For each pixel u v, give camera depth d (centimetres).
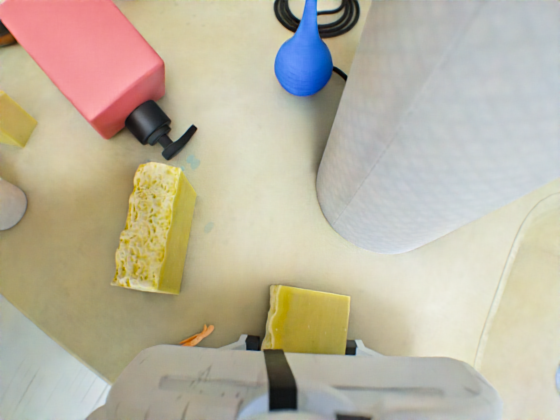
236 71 32.8
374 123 14.4
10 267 26.4
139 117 26.2
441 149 12.0
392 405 12.1
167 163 29.6
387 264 27.0
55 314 25.4
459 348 25.0
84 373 34.4
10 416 32.4
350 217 23.3
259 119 31.1
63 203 28.3
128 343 24.9
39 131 30.6
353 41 34.3
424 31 9.3
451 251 27.4
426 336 25.3
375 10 11.8
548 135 8.9
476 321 25.6
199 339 24.7
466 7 7.6
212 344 25.0
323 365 17.7
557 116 8.1
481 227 28.1
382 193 17.6
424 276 26.7
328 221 27.9
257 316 25.7
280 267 26.8
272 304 23.5
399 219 19.0
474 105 9.5
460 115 10.2
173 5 35.8
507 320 38.8
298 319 22.5
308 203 28.6
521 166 10.8
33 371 34.2
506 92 8.4
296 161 29.8
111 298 25.9
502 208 28.7
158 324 25.3
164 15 35.3
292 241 27.5
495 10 7.0
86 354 24.5
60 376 34.2
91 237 27.4
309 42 25.6
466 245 27.6
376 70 12.7
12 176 29.1
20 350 34.9
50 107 31.4
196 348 19.6
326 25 34.3
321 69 27.6
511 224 28.2
